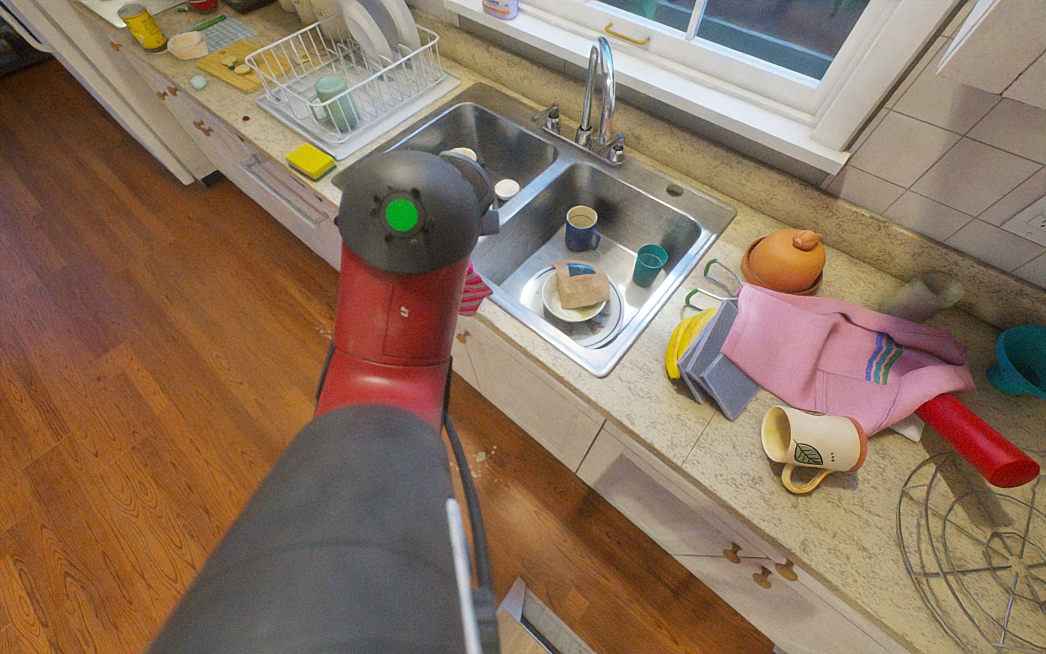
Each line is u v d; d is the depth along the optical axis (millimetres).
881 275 836
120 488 1526
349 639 84
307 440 181
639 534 1417
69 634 1308
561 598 1330
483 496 1487
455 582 127
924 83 622
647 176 990
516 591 932
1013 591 558
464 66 1244
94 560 1410
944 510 620
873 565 586
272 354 1791
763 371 713
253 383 1725
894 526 610
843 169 772
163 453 1587
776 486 641
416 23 1255
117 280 2010
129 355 1803
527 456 1554
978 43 367
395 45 1170
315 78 1223
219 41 1348
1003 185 641
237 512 1477
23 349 1828
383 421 196
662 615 1302
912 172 705
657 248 1007
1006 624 543
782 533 609
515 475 1521
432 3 1173
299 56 1285
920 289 815
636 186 974
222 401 1688
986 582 574
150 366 1774
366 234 242
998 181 641
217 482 1530
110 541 1438
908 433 670
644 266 978
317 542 111
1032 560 586
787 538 605
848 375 713
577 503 1469
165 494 1512
